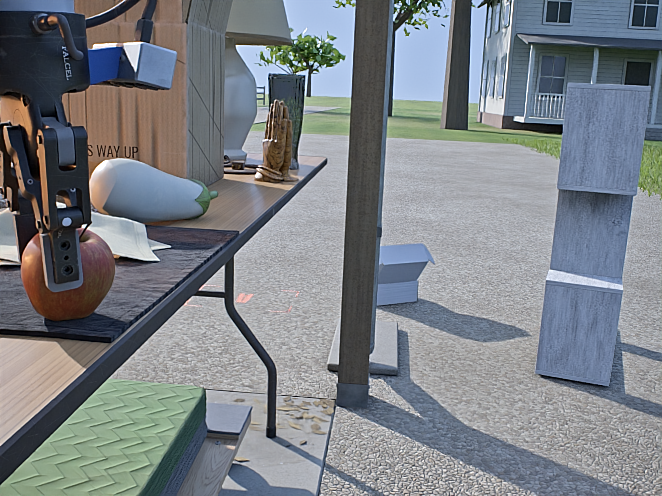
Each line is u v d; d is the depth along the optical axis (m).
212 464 1.445
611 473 1.697
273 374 1.765
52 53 0.390
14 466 0.313
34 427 0.330
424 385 2.184
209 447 1.513
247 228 0.822
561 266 2.344
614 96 2.040
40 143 0.372
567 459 1.759
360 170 1.862
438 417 1.967
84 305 0.451
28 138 0.397
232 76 1.554
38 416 0.337
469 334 2.679
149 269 0.603
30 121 0.390
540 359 2.277
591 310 2.185
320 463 1.691
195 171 1.064
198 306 2.878
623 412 2.044
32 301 0.447
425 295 3.185
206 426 1.521
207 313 2.793
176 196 0.809
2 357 0.406
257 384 2.137
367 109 1.825
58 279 0.415
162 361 2.282
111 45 0.452
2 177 0.444
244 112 1.584
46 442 1.244
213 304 2.914
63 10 0.399
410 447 1.790
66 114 1.010
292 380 2.179
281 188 1.177
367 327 1.958
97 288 0.448
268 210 0.955
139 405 1.410
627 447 1.832
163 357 2.316
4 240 0.667
